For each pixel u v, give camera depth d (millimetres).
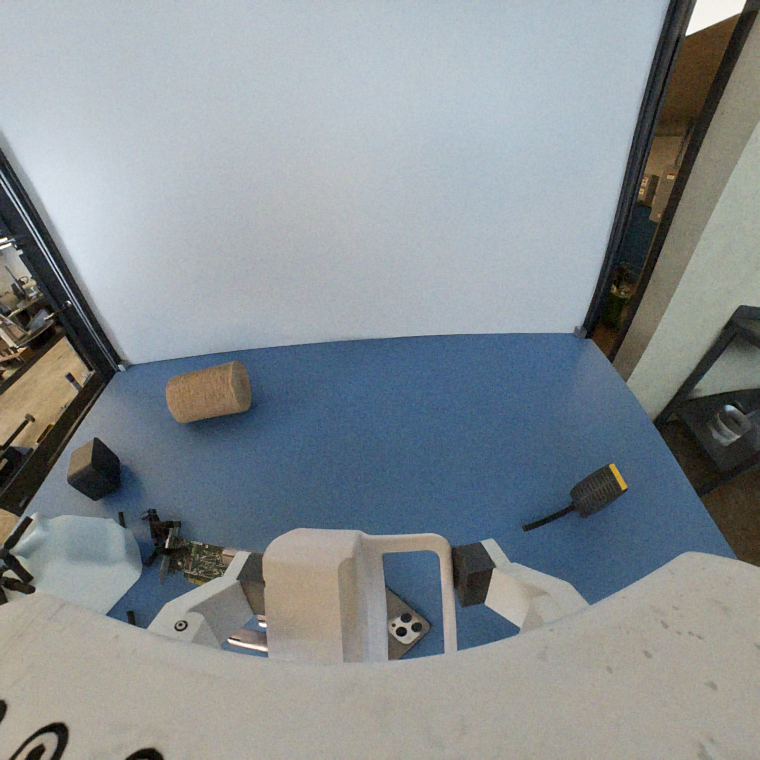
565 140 324
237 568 68
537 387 514
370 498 386
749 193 334
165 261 491
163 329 619
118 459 422
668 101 1187
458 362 586
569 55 216
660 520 263
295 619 59
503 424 459
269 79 271
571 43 202
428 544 83
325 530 88
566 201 411
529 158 364
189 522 350
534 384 521
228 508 375
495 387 525
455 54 246
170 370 651
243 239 485
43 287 579
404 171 408
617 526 282
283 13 197
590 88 245
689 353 805
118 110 248
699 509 250
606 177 355
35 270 533
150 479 405
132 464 427
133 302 550
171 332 628
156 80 232
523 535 314
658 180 1982
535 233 472
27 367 860
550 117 299
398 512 367
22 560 145
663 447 354
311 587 64
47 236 363
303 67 263
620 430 406
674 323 707
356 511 372
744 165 296
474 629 231
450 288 576
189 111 284
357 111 327
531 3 174
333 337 663
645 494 303
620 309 1850
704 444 803
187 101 271
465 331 653
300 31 219
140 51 194
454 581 78
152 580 268
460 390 527
